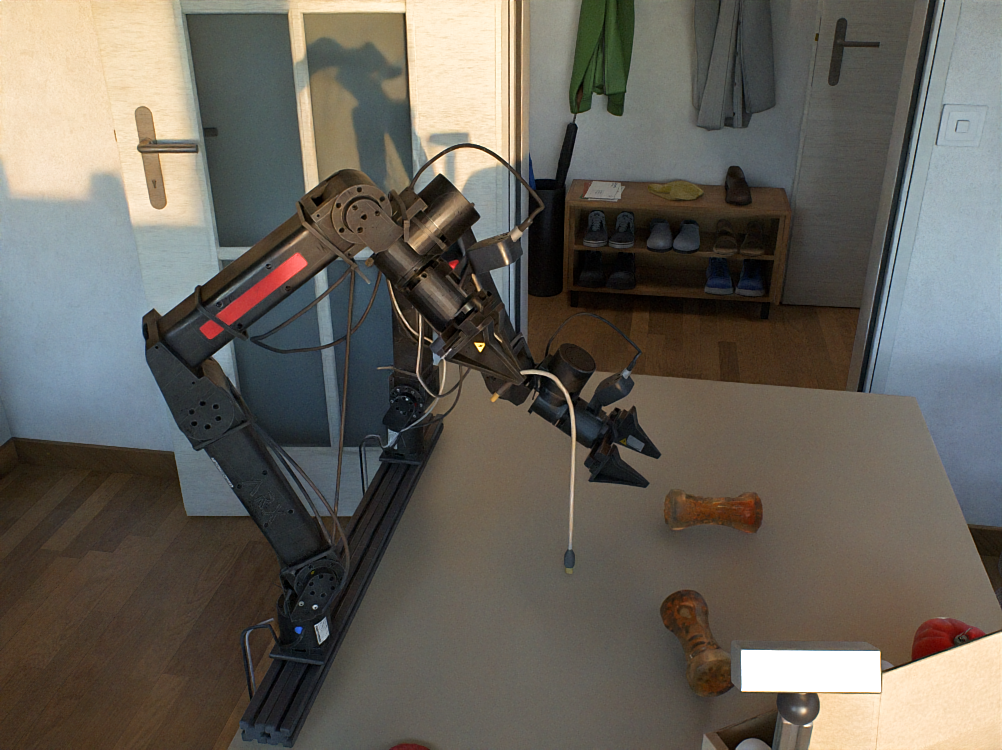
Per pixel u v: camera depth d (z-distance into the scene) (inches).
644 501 58.81
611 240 149.28
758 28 138.77
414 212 38.13
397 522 56.51
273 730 41.87
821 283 154.04
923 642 44.68
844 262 152.00
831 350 141.73
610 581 52.16
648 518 57.25
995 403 91.92
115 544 101.09
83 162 96.41
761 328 148.68
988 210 84.05
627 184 154.55
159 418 109.25
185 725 79.49
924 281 87.78
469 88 84.13
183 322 36.60
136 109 84.95
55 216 99.71
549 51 149.66
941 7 77.16
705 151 152.58
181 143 86.56
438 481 60.83
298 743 42.48
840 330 147.93
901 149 83.53
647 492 59.67
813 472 61.60
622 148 154.53
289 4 81.43
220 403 37.77
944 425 93.80
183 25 82.00
